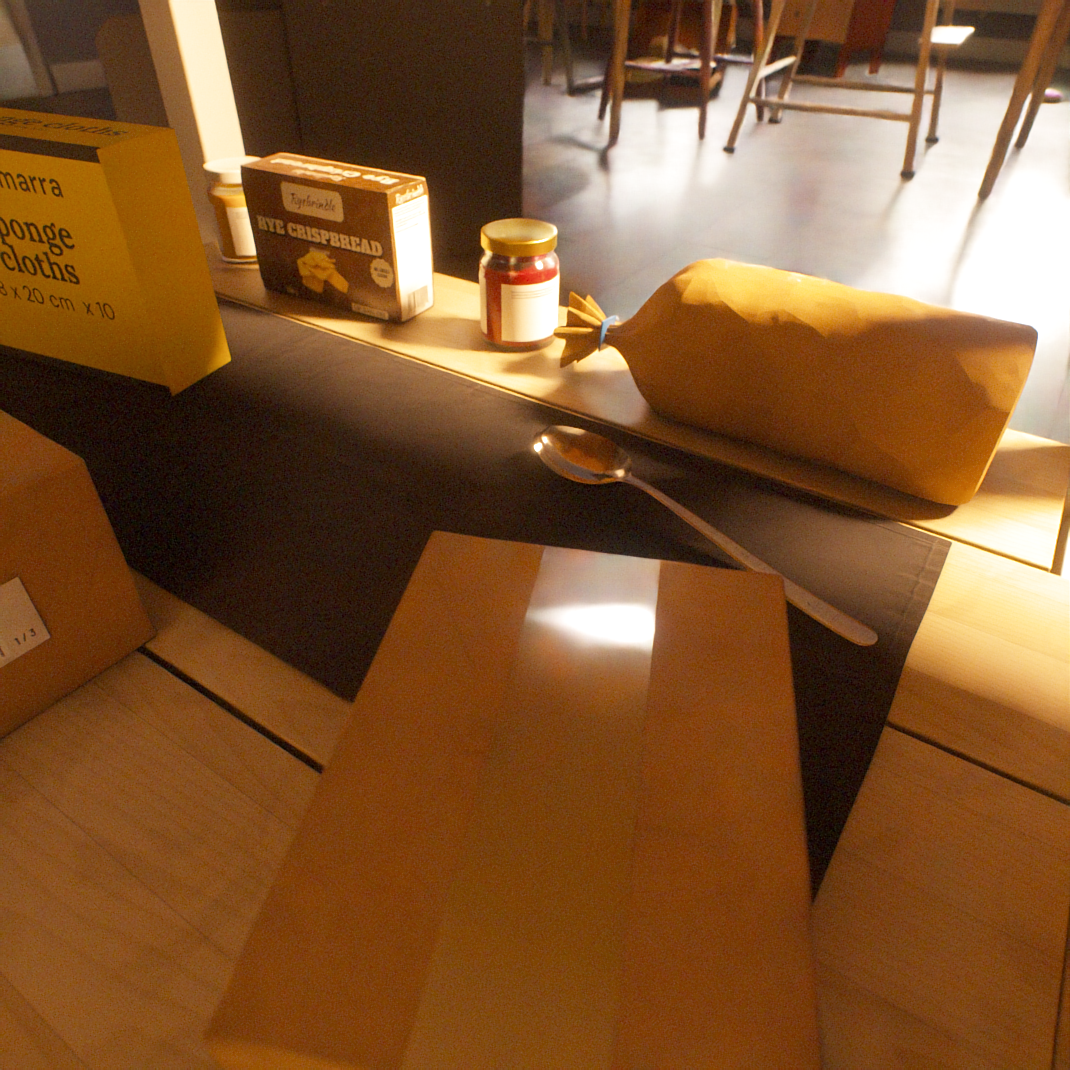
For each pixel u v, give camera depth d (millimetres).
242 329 749
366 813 230
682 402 594
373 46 1330
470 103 1417
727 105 2935
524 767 242
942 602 465
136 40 1220
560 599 300
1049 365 1255
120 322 614
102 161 529
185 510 523
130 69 1237
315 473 559
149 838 340
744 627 290
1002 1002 293
